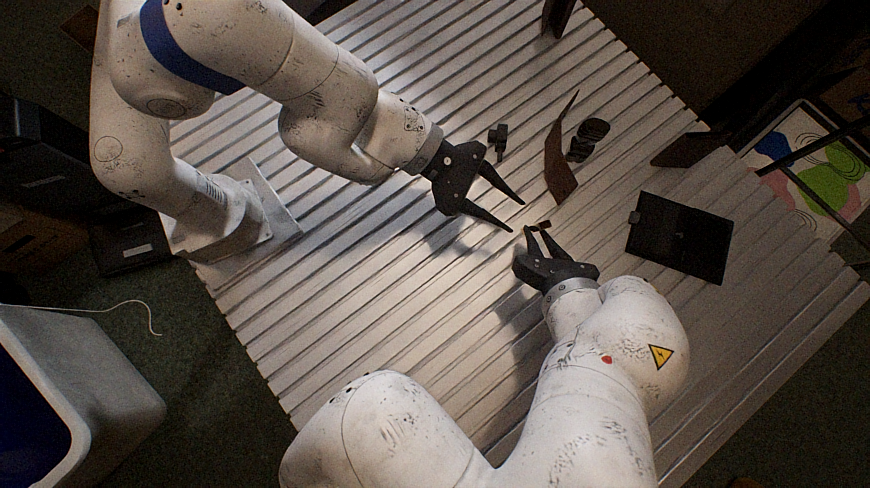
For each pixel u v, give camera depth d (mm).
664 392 283
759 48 1062
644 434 233
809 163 1476
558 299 441
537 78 822
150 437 1340
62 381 1065
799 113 1526
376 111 468
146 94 322
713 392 690
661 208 747
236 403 1372
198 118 783
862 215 1592
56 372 1074
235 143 782
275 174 768
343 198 750
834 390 1427
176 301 1450
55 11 1738
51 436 1169
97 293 1451
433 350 687
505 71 824
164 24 285
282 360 677
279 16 312
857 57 1480
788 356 698
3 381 1202
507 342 693
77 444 953
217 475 1317
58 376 1068
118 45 310
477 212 569
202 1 278
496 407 667
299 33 330
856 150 1494
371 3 858
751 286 726
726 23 1085
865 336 1476
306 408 660
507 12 860
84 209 1330
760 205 765
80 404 1049
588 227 759
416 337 691
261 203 728
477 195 757
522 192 761
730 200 766
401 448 227
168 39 288
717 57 1151
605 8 1331
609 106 810
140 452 1328
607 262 743
